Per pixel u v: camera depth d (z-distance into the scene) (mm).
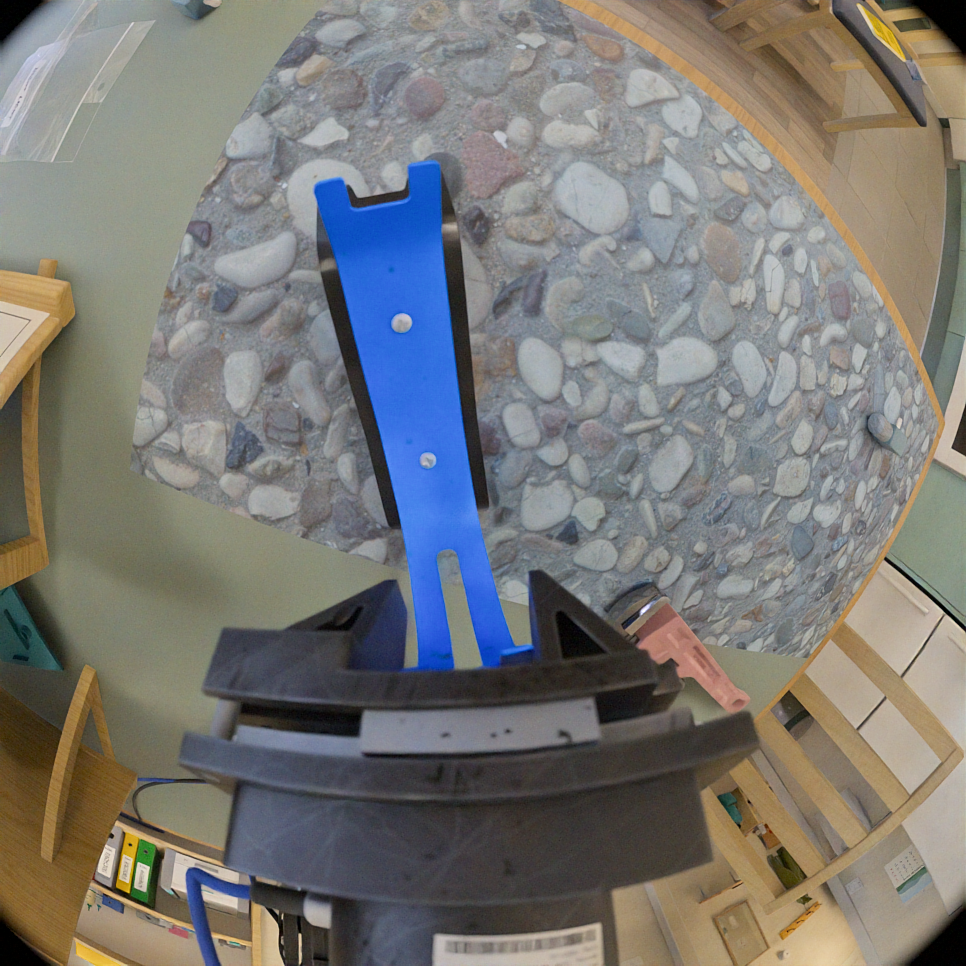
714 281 196
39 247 121
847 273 202
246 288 165
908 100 300
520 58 135
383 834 51
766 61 622
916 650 838
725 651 334
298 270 167
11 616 182
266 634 80
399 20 117
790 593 318
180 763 55
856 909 567
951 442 906
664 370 213
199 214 144
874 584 1114
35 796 142
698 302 200
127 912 611
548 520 238
